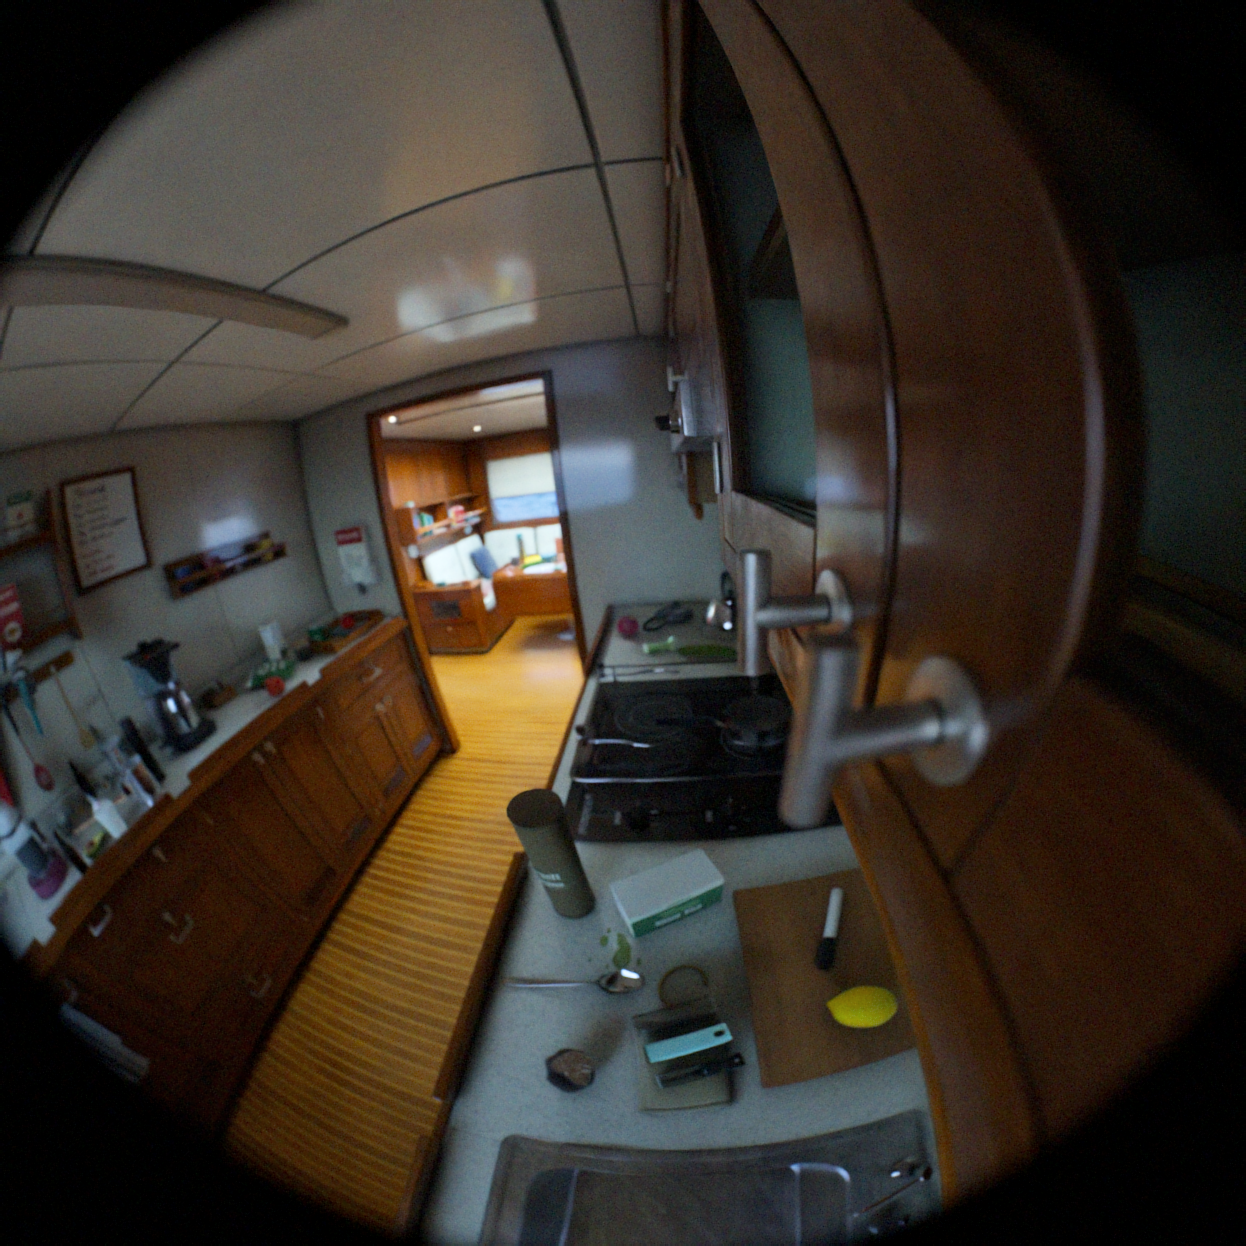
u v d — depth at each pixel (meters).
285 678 1.235
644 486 1.571
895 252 0.051
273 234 0.298
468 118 0.220
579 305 1.002
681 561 1.665
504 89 0.180
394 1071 0.433
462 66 0.122
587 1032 0.282
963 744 0.053
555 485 1.586
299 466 1.604
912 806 0.070
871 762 0.095
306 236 0.349
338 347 0.885
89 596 0.533
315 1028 0.482
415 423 2.528
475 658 3.355
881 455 0.083
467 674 3.077
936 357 0.053
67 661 0.416
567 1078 0.198
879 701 0.092
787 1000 0.289
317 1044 0.421
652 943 0.416
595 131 0.292
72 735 0.382
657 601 1.731
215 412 0.940
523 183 0.399
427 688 1.983
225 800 0.723
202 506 1.045
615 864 0.562
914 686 0.071
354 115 0.142
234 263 0.310
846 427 0.099
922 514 0.070
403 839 1.475
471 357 1.346
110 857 0.250
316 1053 0.384
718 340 0.279
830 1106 0.132
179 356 0.480
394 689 1.735
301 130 0.124
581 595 1.745
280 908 0.745
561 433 1.518
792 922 0.403
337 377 1.142
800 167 0.068
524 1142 0.112
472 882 1.286
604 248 0.670
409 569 3.229
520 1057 0.238
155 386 0.517
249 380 0.833
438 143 0.254
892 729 0.060
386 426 2.374
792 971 0.329
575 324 1.166
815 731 0.061
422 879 1.271
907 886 0.064
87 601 0.524
